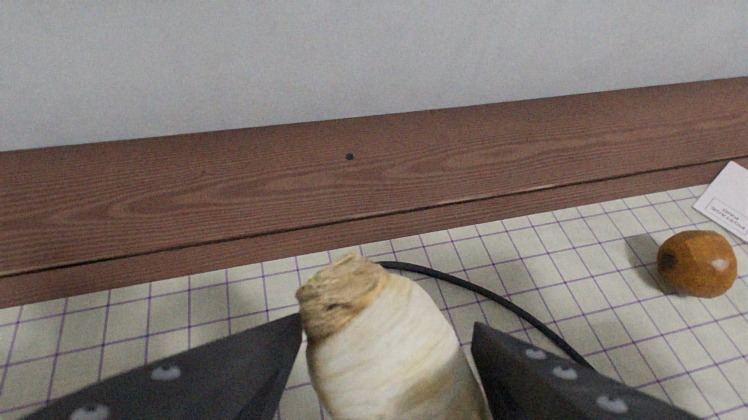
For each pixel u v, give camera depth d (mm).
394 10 369
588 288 352
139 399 63
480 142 449
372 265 111
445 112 474
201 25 336
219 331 299
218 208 363
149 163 385
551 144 459
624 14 443
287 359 110
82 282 312
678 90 548
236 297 315
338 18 361
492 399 106
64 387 268
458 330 318
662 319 342
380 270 111
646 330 334
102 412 57
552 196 413
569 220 395
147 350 286
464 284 336
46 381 269
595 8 426
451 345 106
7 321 289
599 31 452
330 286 103
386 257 350
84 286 310
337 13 357
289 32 359
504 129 466
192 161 392
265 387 100
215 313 306
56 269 317
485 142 450
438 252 358
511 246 370
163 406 62
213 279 322
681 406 301
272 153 409
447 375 101
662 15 458
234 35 349
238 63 370
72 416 56
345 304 102
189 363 78
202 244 346
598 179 437
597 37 458
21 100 347
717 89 558
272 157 405
